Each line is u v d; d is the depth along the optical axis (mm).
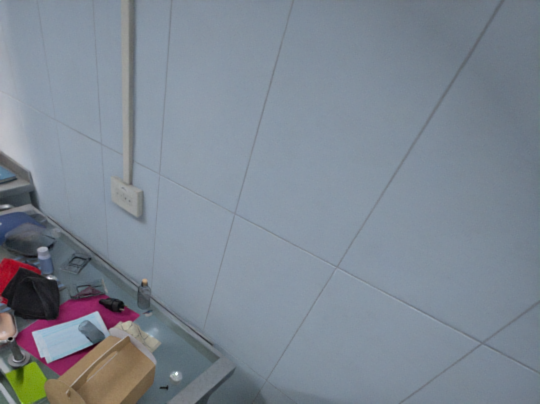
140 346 681
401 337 561
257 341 830
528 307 423
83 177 1039
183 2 547
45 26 819
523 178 372
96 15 689
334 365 693
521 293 421
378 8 388
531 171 365
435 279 483
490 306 451
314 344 704
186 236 827
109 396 622
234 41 520
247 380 943
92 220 1134
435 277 481
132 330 822
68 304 916
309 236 591
